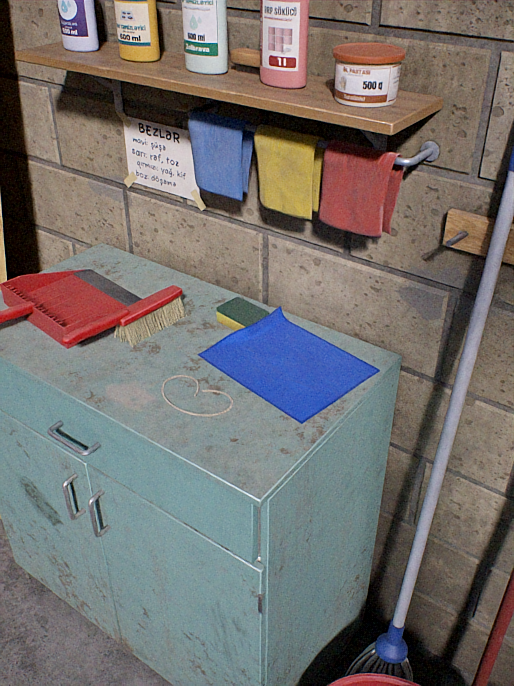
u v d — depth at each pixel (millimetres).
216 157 1244
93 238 1741
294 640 1343
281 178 1174
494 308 1156
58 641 1723
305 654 1439
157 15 1291
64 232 1806
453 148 1066
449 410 1182
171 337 1338
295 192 1172
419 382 1322
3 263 1657
